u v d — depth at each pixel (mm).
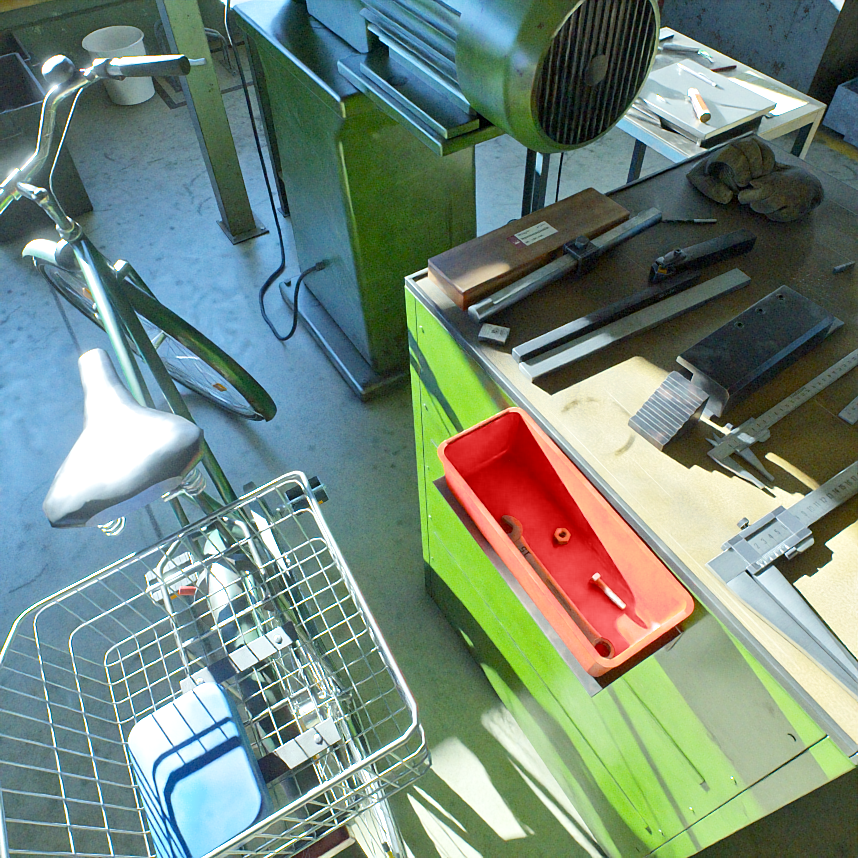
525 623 1194
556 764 1418
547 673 1210
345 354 2214
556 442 809
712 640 703
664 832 1056
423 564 1815
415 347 1071
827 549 709
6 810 1483
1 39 3017
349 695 1229
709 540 719
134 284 1577
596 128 1196
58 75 1203
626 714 982
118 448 855
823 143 3010
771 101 1735
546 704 1296
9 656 1693
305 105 1667
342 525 1895
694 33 3367
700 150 1688
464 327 926
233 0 2185
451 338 937
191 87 2253
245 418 2139
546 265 959
